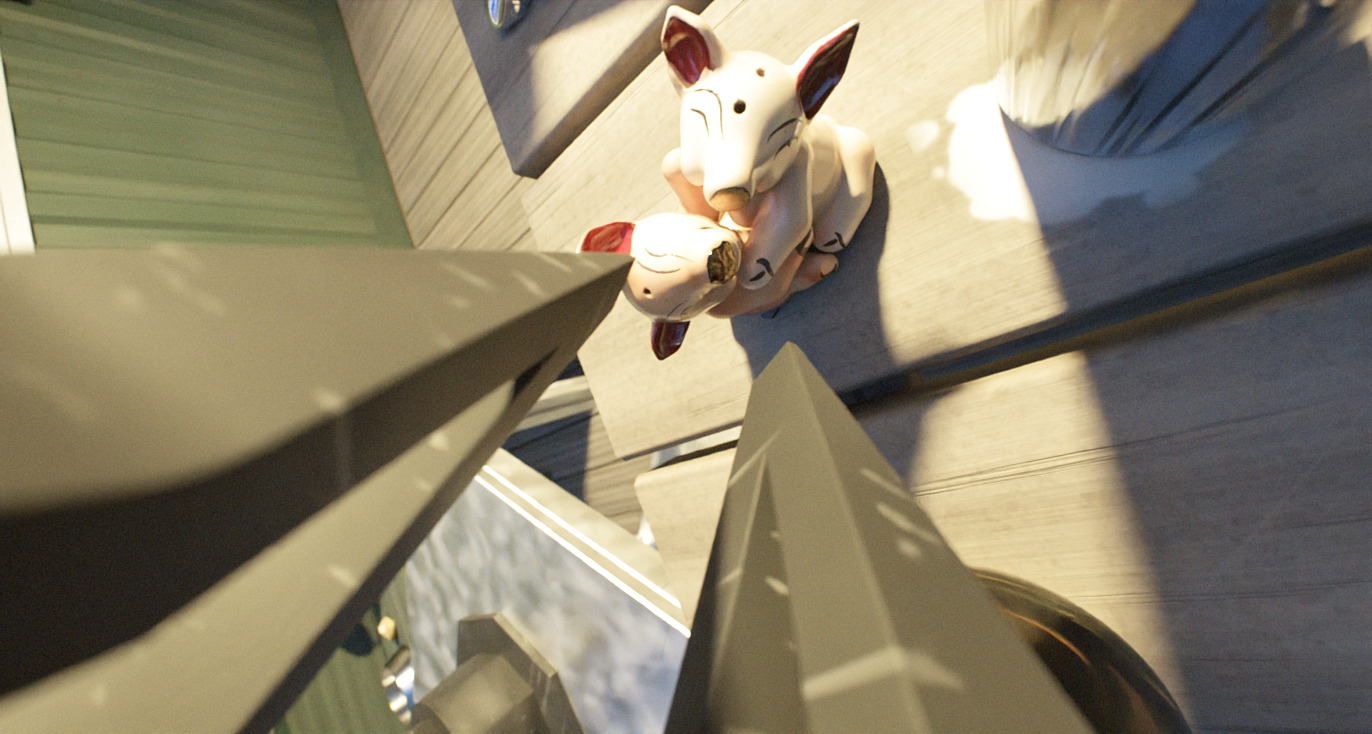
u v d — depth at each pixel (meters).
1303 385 0.085
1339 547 0.085
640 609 0.325
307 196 1.529
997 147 0.107
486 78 0.216
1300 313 0.083
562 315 0.051
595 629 0.361
